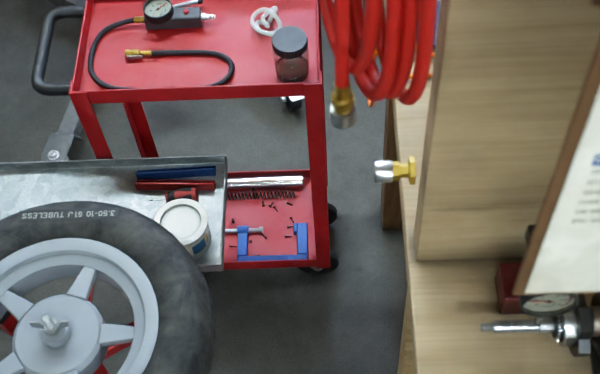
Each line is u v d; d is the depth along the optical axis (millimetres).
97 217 1252
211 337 1179
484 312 1087
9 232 1246
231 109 2417
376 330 2047
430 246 1097
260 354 2028
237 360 2023
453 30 770
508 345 1063
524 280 675
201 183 1538
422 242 1088
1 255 1236
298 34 1434
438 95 846
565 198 575
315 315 2074
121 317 2095
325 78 2460
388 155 1921
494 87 837
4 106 2459
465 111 867
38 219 1255
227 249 2027
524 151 926
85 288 1223
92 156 2353
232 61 1514
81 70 1522
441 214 1032
